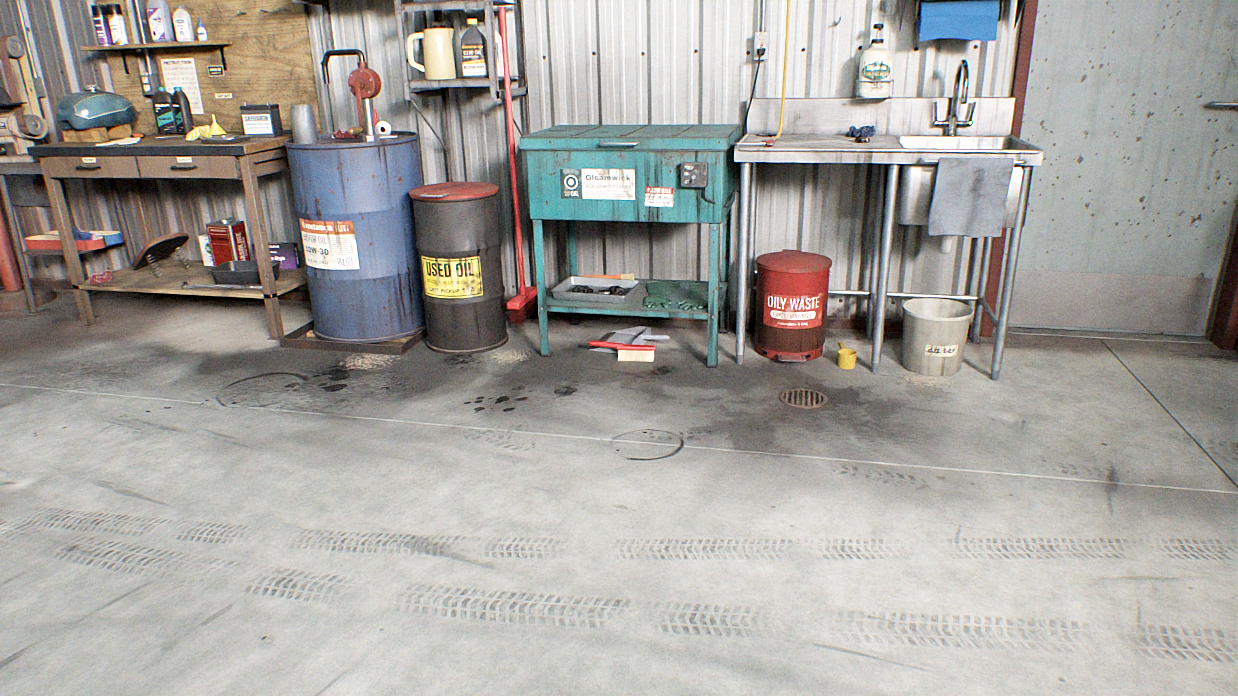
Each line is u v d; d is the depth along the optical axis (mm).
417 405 3008
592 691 1640
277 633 1825
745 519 2228
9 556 2129
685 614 1859
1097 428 2689
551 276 3979
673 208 3083
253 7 3801
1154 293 3442
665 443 2671
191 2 3866
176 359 3535
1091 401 2892
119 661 1745
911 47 3255
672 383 3148
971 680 1638
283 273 4037
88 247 4130
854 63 3327
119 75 4098
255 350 3620
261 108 3652
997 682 1630
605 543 2136
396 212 3487
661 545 2122
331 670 1711
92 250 4152
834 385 3090
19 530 2249
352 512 2310
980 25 3015
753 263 3598
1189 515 2180
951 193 2806
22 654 1768
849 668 1681
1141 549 2041
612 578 1993
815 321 3277
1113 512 2206
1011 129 3213
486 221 3373
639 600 1911
